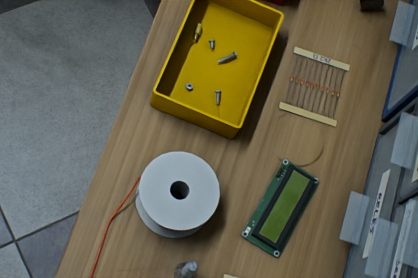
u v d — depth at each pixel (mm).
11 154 1449
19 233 1404
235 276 635
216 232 645
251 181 665
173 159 625
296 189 660
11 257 1388
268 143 679
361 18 738
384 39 735
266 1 726
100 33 1562
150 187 614
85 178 1459
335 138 692
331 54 720
